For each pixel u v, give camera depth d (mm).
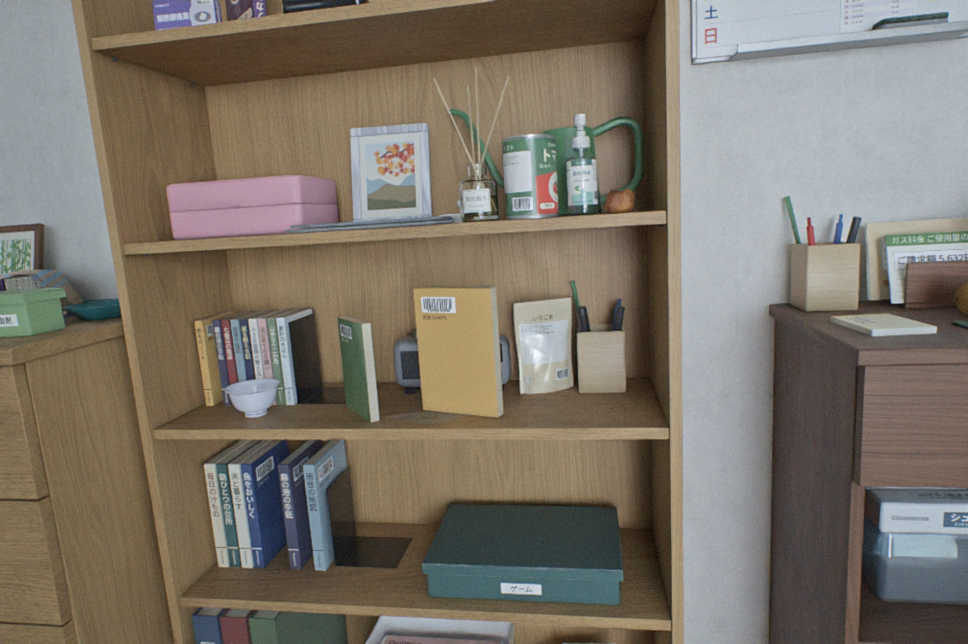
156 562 1015
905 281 925
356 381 961
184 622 1024
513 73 1034
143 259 957
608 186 1041
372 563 1073
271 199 928
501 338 1036
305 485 1039
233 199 938
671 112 756
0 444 800
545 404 967
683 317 1079
